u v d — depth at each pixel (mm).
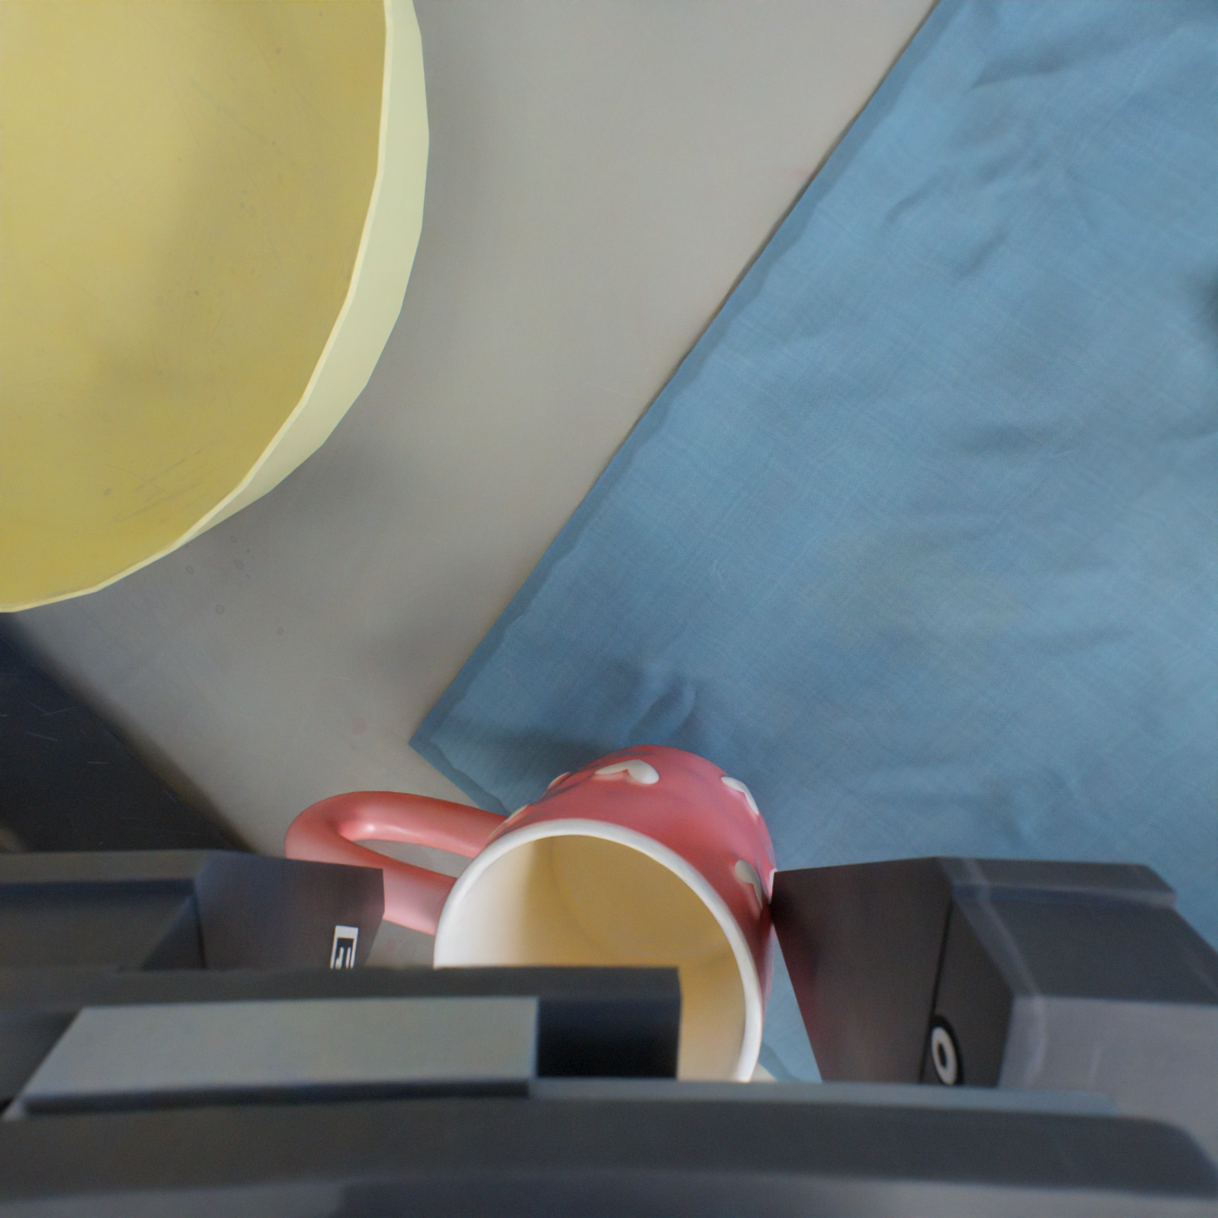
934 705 213
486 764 250
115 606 282
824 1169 65
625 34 216
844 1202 65
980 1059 93
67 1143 66
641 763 199
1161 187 188
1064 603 202
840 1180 64
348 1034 75
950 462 205
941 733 213
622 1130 67
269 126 239
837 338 208
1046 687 205
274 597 265
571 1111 68
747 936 162
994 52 194
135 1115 68
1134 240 190
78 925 92
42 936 91
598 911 239
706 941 230
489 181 230
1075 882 100
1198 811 200
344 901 156
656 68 214
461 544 245
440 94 231
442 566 248
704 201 215
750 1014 160
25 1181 64
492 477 240
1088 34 189
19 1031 78
